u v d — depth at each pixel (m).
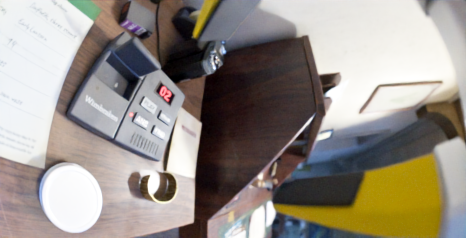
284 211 0.056
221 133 0.434
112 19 0.176
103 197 0.151
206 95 0.494
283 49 0.459
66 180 0.097
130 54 0.159
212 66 0.257
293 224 4.155
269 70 0.450
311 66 0.405
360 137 2.263
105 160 0.166
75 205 0.099
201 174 0.413
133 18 0.192
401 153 1.871
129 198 0.188
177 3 0.326
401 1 0.265
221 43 0.313
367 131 1.504
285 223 3.295
